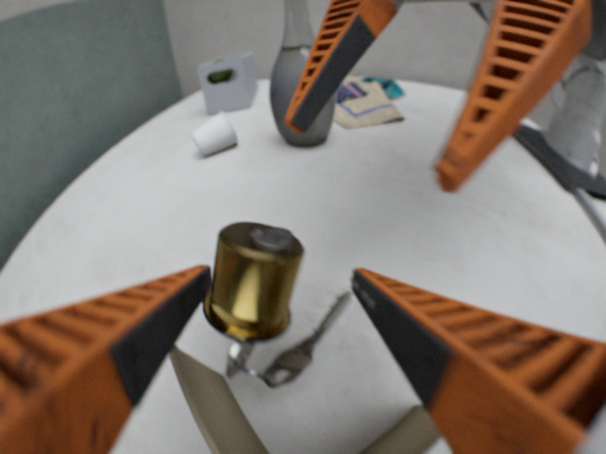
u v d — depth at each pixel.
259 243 0.066
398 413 0.105
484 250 0.183
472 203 0.232
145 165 0.372
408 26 0.644
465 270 0.172
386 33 0.687
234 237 0.070
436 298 0.059
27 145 0.305
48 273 0.198
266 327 0.073
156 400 0.115
